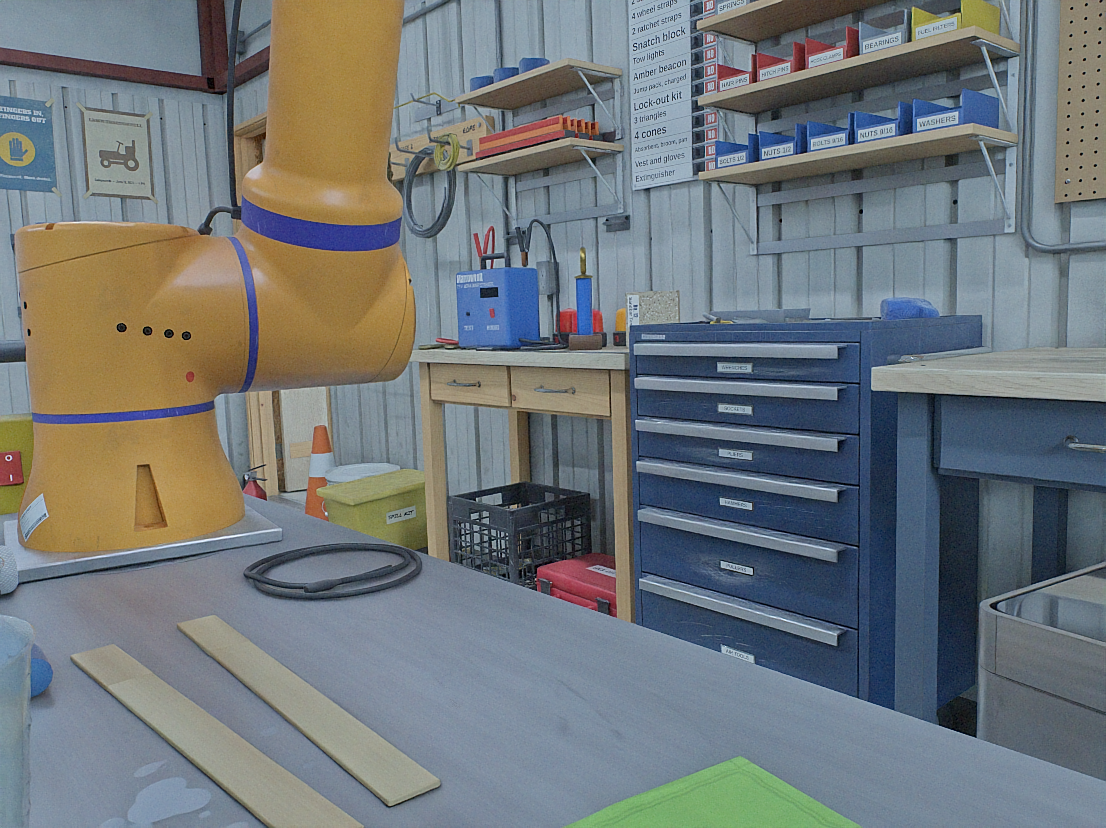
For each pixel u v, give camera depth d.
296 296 0.862
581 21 2.775
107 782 0.405
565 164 2.895
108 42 4.553
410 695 0.488
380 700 0.483
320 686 0.504
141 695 0.491
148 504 0.808
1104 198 1.743
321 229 0.836
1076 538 1.843
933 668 1.485
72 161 4.487
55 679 0.526
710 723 0.443
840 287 2.193
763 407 1.826
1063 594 0.793
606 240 2.788
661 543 2.082
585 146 2.589
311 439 5.302
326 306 0.872
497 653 0.544
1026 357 1.557
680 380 1.944
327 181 0.836
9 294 4.329
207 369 0.839
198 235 0.853
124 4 4.588
